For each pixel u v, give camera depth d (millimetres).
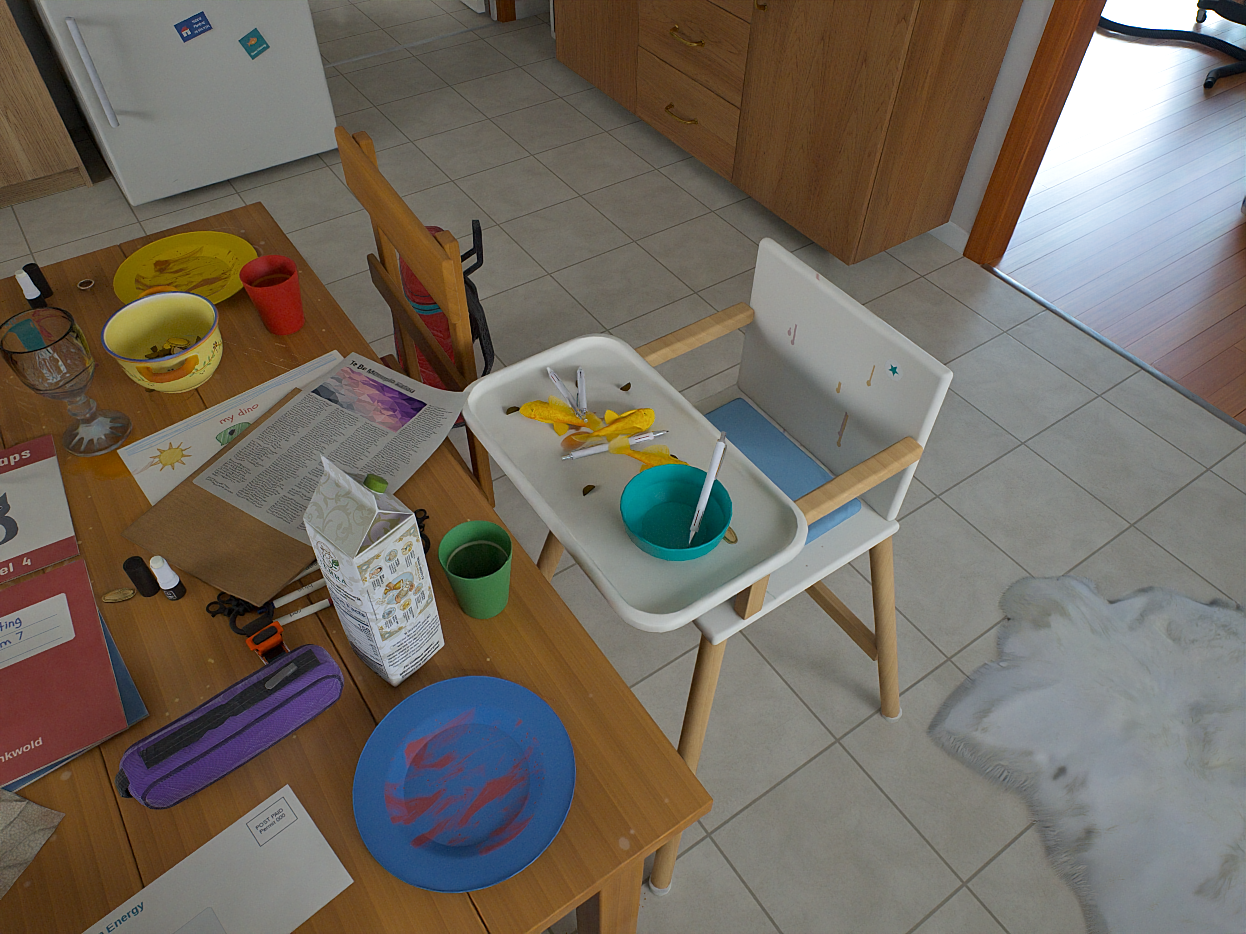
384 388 1163
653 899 1455
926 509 2018
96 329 1232
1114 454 2144
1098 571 1912
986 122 2446
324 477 741
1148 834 1506
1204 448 2163
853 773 1603
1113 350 2401
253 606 926
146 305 1158
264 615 911
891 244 2570
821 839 1525
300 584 960
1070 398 2273
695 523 978
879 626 1433
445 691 857
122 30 2392
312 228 2713
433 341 1335
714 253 2666
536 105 3265
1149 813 1534
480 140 3087
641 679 1720
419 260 1186
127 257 1344
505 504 2004
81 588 940
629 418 1076
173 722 798
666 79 2849
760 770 1604
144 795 759
